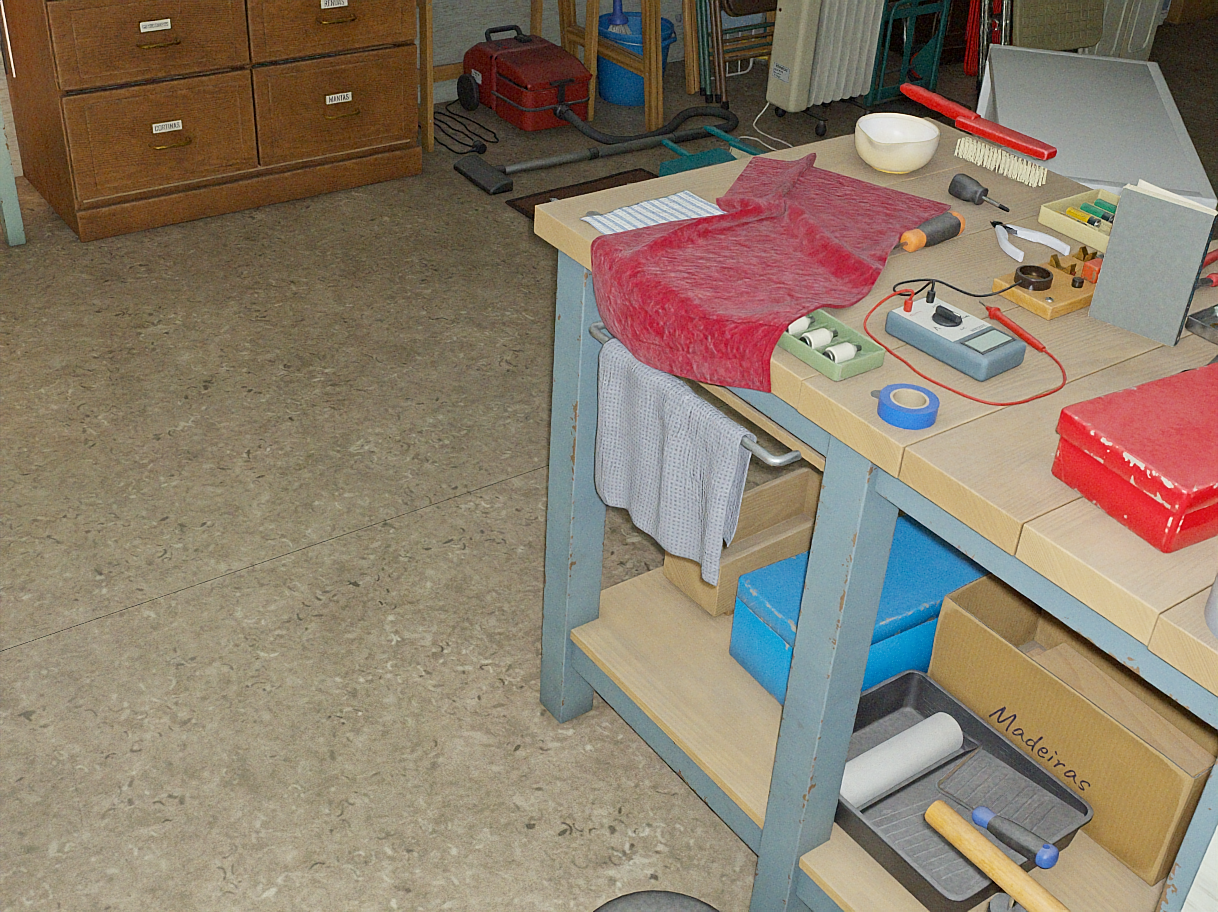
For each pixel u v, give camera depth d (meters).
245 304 3.466
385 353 3.304
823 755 1.764
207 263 3.639
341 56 3.874
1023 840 1.787
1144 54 5.343
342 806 2.146
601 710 2.352
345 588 2.579
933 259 1.815
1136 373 1.592
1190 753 1.947
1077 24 4.925
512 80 4.442
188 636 2.446
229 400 3.093
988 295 1.717
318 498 2.807
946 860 1.809
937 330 1.586
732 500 1.743
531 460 2.964
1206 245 1.581
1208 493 1.274
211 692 2.335
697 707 2.085
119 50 3.509
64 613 2.478
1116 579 1.269
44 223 3.782
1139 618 1.252
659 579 2.333
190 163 3.762
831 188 1.981
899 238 1.824
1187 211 1.577
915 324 1.599
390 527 2.741
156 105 3.632
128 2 3.469
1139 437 1.331
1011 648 1.934
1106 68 2.927
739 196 1.941
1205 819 1.277
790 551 2.287
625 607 2.268
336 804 2.149
